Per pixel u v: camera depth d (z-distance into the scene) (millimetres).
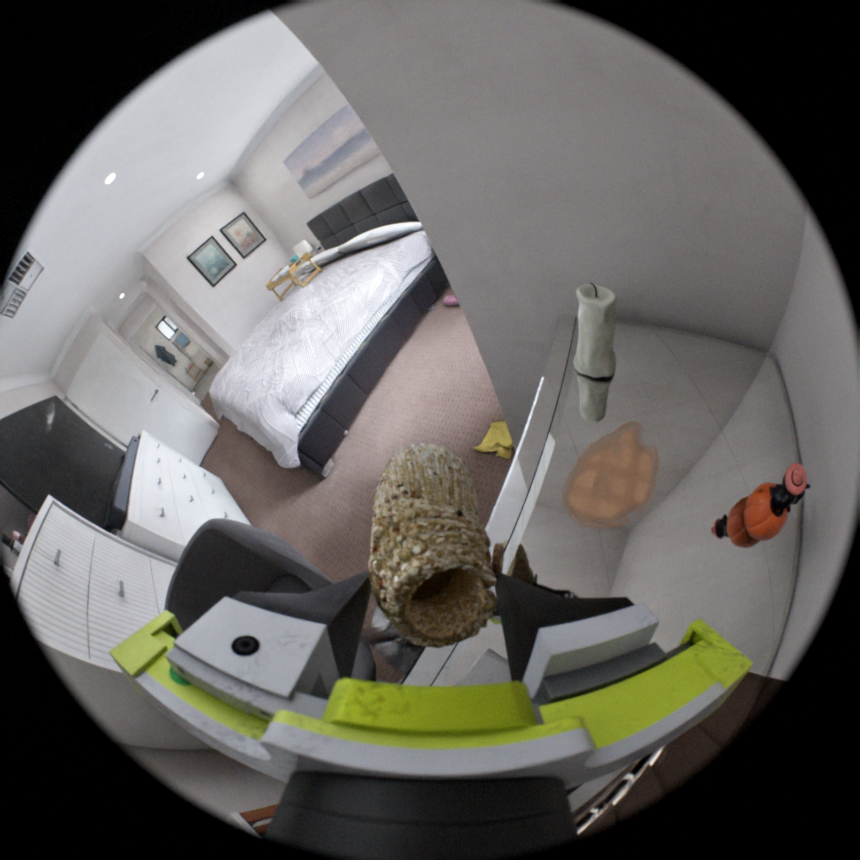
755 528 112
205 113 534
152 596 442
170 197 1244
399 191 1783
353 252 2181
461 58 111
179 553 720
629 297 322
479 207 325
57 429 566
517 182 263
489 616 94
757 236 97
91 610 188
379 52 112
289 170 1843
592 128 143
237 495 1959
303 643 52
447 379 1604
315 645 52
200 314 2468
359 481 1470
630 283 302
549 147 196
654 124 90
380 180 1729
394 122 228
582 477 257
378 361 1724
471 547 106
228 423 2867
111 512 523
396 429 1561
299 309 1590
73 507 433
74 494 483
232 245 2485
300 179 1943
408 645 843
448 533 106
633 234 238
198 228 2033
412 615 95
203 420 2793
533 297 430
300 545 1398
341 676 63
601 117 123
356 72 147
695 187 122
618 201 212
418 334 1994
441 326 1929
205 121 621
